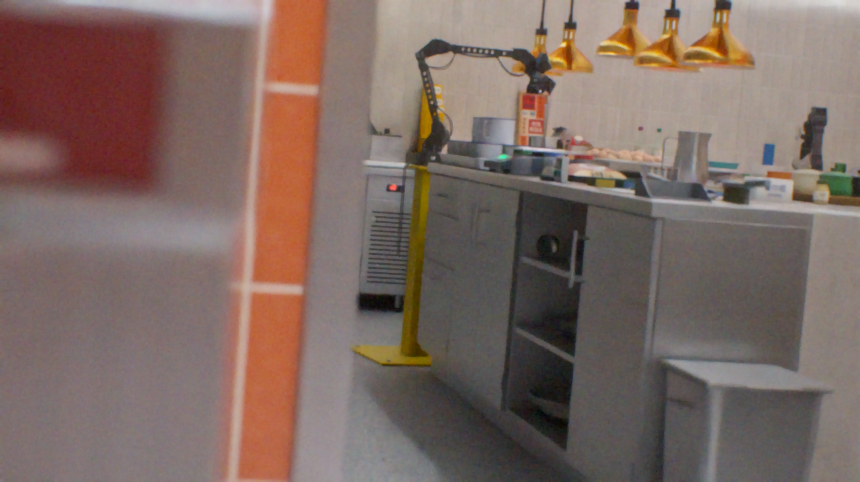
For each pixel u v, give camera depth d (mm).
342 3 1585
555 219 5118
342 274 1609
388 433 5144
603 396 4130
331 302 1609
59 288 550
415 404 5734
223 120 557
